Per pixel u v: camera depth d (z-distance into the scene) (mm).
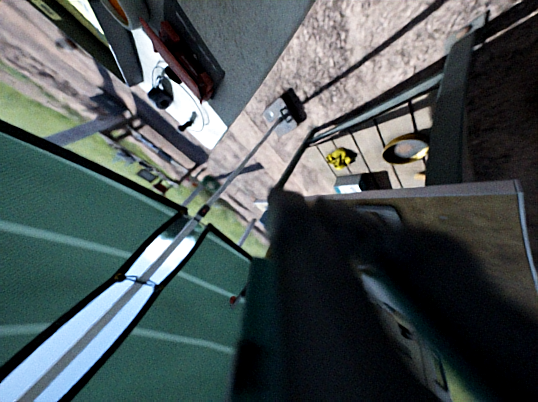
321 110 1009
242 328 68
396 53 704
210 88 383
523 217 256
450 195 268
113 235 567
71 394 539
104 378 566
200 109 502
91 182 545
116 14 339
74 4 445
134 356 600
